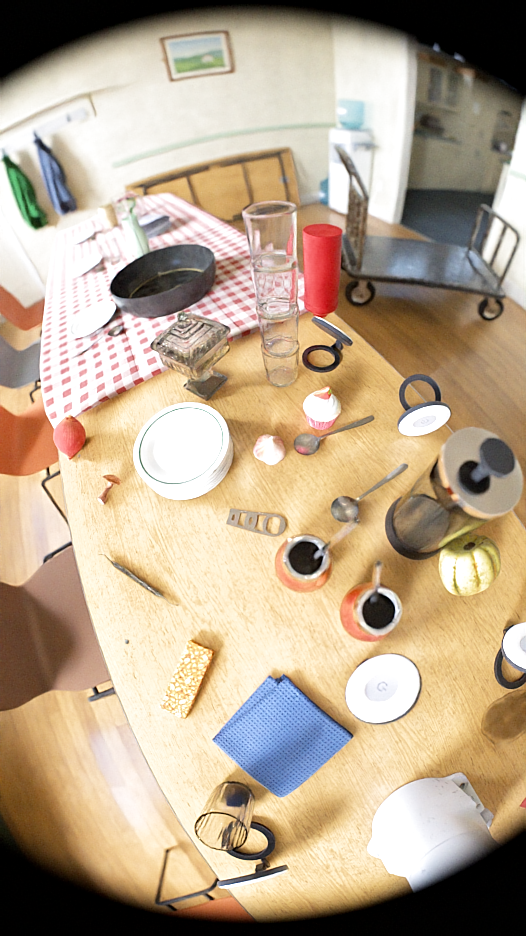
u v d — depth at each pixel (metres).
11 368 1.256
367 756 0.303
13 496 1.449
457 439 0.286
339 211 2.706
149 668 0.400
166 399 0.640
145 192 2.141
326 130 2.154
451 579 0.357
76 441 0.566
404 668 0.306
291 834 0.251
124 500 0.540
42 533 1.322
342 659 0.380
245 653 0.401
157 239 1.110
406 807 0.226
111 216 1.281
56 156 1.531
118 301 0.740
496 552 0.331
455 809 0.184
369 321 1.726
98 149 1.657
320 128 2.122
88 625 0.699
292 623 0.414
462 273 1.487
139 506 0.531
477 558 0.334
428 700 0.328
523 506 1.089
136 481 0.556
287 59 1.372
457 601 0.389
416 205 2.809
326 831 0.248
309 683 0.370
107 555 0.494
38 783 0.735
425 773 0.271
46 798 0.699
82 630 0.693
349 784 0.285
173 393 0.646
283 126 2.019
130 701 0.376
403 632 0.383
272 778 0.299
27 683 0.567
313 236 0.478
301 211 2.762
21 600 0.728
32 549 1.287
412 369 1.513
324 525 0.477
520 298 1.709
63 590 0.750
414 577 0.418
